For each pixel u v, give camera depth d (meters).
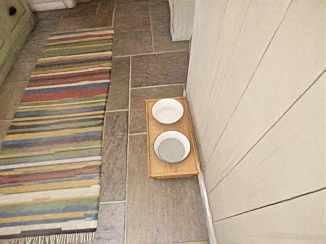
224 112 0.536
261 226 0.378
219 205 0.668
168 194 0.939
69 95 1.367
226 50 0.483
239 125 0.442
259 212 0.381
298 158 0.259
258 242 0.397
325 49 0.204
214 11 0.548
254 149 0.380
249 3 0.354
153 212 0.899
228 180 0.551
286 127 0.278
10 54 1.633
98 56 1.599
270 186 0.334
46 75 1.514
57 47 1.723
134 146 1.104
